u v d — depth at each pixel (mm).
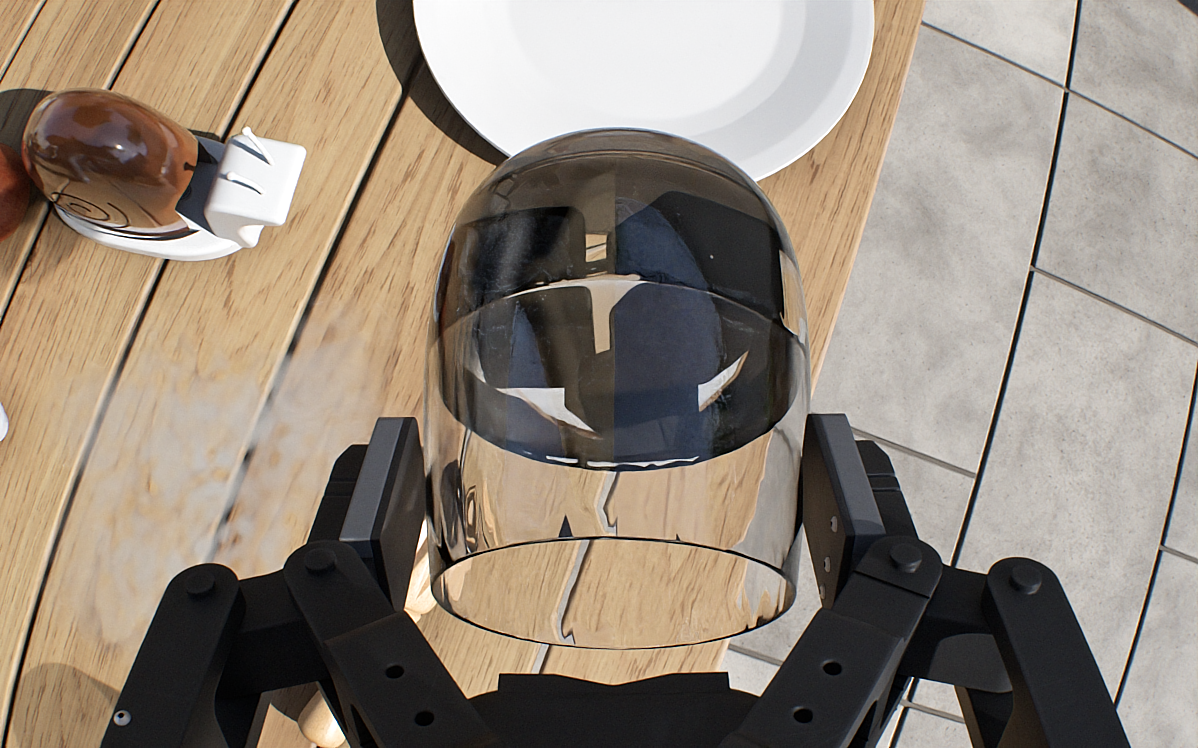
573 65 555
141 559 500
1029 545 1269
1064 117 1391
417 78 558
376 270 535
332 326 528
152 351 521
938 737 1216
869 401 1292
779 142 538
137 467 509
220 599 141
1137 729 1227
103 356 519
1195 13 1455
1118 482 1291
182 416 515
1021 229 1350
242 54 556
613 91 553
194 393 518
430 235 540
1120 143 1389
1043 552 1268
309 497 511
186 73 552
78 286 525
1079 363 1319
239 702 148
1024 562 146
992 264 1338
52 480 504
